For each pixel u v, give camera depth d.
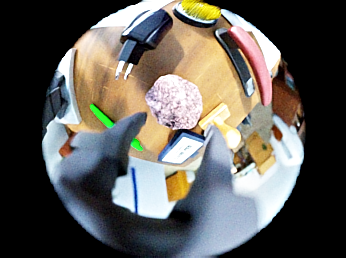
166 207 0.583
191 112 0.082
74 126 0.105
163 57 0.077
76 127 0.109
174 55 0.077
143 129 0.151
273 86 0.601
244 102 0.135
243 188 3.985
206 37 0.055
